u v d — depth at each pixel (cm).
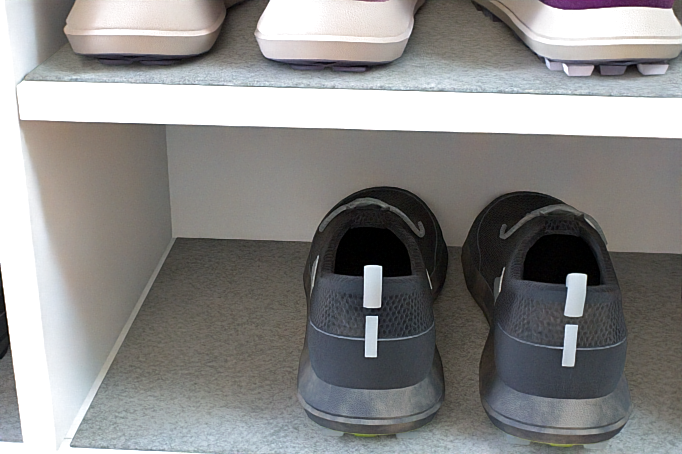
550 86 57.4
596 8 56.8
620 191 91.9
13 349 64.5
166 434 68.5
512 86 57.3
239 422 69.8
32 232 61.7
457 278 88.8
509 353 65.6
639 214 92.6
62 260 67.0
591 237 71.9
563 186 92.1
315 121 57.7
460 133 91.0
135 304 84.7
